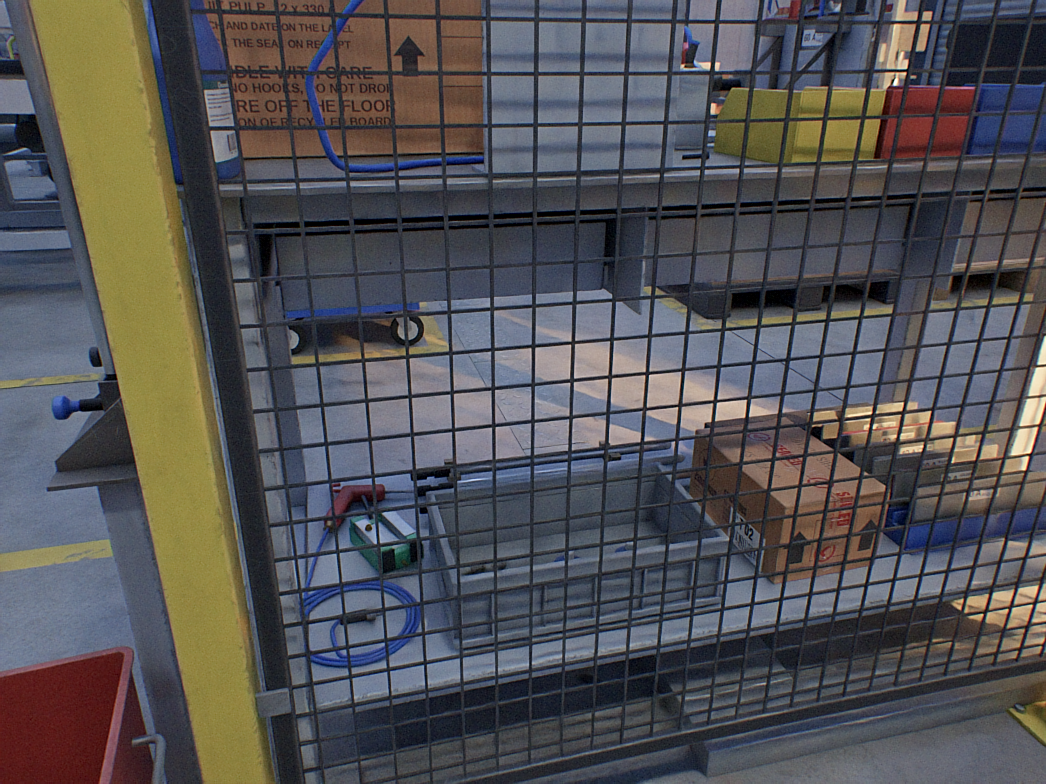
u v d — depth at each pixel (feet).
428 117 3.009
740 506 4.130
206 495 2.241
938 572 3.319
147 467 2.165
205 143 1.955
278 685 2.642
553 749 3.888
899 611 4.882
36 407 7.663
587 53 2.423
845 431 4.918
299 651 3.042
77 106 1.800
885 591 3.883
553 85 2.433
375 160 2.907
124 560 2.901
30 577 5.174
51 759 2.920
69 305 10.796
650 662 4.301
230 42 2.727
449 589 3.635
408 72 2.035
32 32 2.491
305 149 2.929
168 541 2.265
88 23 1.747
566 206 2.644
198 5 2.232
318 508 4.567
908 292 5.388
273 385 2.252
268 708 2.648
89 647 4.562
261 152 2.889
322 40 2.803
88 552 5.427
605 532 4.262
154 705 3.175
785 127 2.354
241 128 1.985
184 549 2.288
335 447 6.893
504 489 4.055
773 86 4.243
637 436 7.120
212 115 2.263
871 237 3.348
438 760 3.826
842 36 3.712
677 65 2.509
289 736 2.737
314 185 2.320
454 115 3.035
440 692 3.326
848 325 10.149
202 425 2.160
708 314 10.360
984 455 4.615
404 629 3.573
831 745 3.886
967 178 3.013
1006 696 4.095
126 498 2.812
